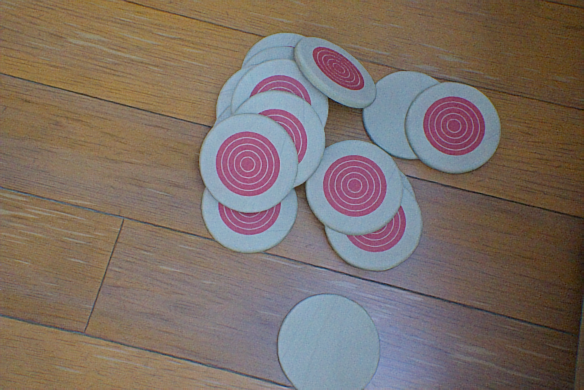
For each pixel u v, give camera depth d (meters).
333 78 0.667
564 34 0.749
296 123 0.649
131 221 0.682
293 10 0.751
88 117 0.711
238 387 0.641
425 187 0.699
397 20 0.751
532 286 0.673
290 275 0.670
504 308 0.667
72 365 0.644
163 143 0.705
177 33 0.740
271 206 0.659
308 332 0.645
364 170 0.672
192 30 0.742
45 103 0.714
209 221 0.674
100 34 0.737
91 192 0.689
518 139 0.715
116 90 0.720
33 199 0.686
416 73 0.723
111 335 0.651
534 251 0.683
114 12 0.745
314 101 0.670
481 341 0.658
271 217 0.676
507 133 0.717
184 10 0.748
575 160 0.710
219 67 0.731
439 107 0.702
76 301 0.659
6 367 0.642
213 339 0.652
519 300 0.669
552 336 0.661
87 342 0.649
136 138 0.706
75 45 0.733
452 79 0.733
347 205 0.662
